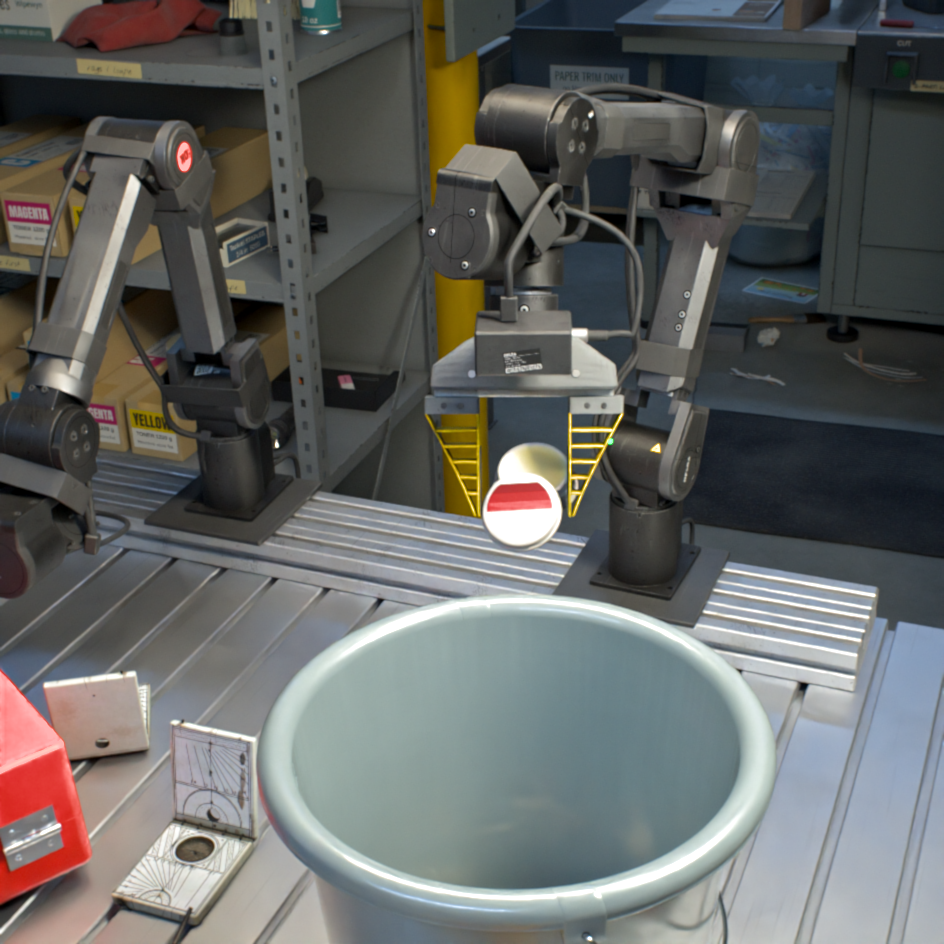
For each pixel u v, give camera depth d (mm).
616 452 1317
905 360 3995
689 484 1327
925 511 3226
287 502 1539
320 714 869
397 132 2555
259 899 1081
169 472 1625
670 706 901
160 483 1600
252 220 2351
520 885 1011
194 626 1416
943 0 3602
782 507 3261
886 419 3665
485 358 993
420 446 2830
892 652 1342
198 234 1362
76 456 1190
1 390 2520
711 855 723
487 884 1009
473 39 2648
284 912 1080
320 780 873
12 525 1142
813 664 1299
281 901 1079
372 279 2704
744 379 3912
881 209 3880
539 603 932
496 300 1063
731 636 1311
